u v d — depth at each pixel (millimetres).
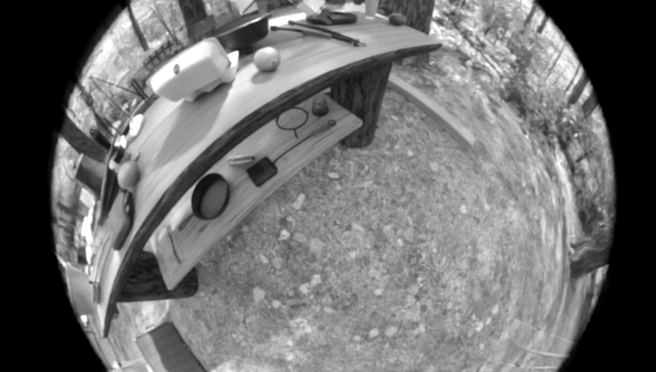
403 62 506
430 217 999
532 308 654
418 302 830
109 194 177
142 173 234
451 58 1861
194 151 244
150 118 305
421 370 653
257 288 858
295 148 770
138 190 220
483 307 771
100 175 185
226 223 653
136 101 1214
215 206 672
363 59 337
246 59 357
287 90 286
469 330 720
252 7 485
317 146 773
